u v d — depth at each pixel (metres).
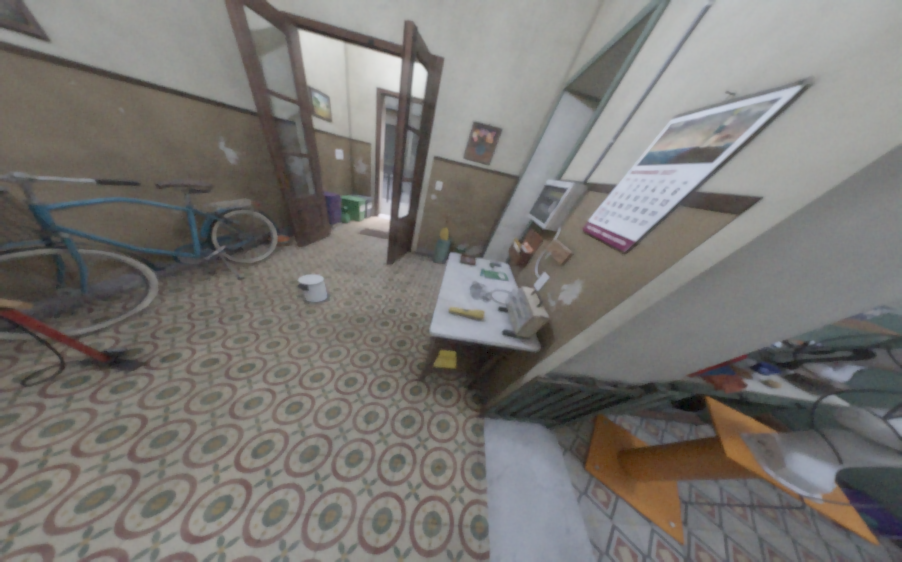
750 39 0.476
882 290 0.431
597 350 0.664
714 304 0.489
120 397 0.966
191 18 1.384
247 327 1.429
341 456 0.947
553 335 0.832
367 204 3.937
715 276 0.432
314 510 0.795
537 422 1.214
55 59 1.007
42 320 1.190
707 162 0.470
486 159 2.215
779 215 0.349
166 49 1.325
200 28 1.438
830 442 0.640
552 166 2.070
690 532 0.970
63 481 0.734
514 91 1.841
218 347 1.266
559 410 1.035
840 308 0.473
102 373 1.031
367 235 3.382
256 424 0.983
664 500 1.050
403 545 0.767
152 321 1.323
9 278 1.068
